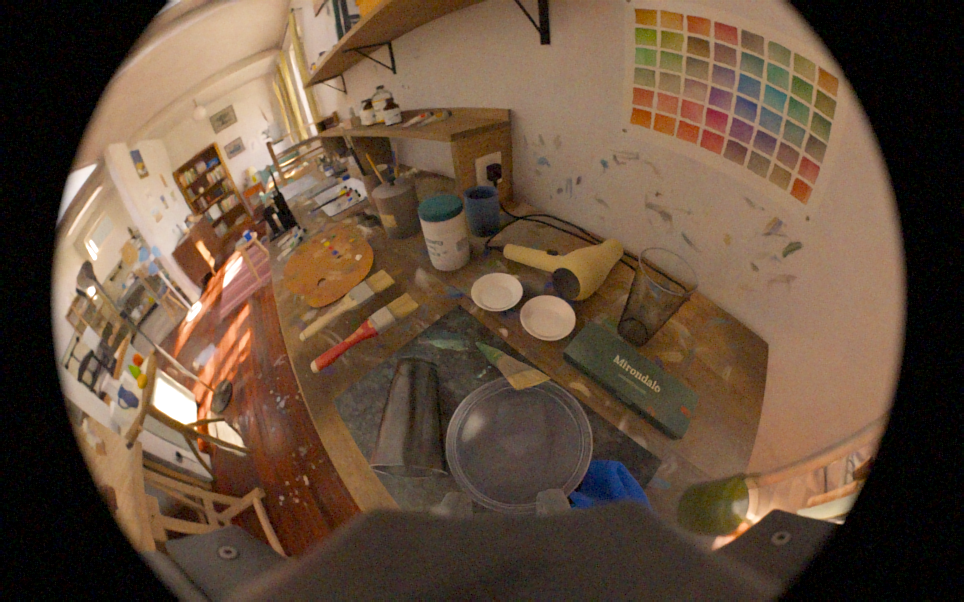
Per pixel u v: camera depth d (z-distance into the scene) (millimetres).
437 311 449
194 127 1857
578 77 367
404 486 256
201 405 1122
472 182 572
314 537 691
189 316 1846
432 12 377
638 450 254
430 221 429
